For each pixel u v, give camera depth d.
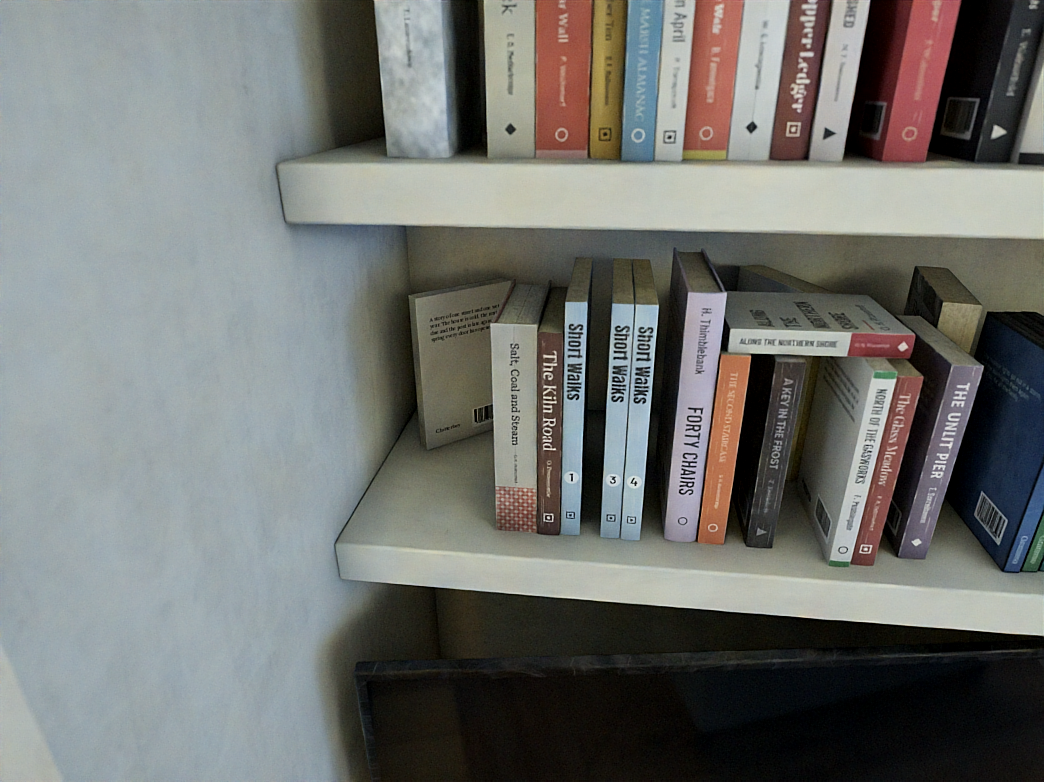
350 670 0.668
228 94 0.411
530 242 0.773
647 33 0.428
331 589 0.611
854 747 0.610
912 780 0.634
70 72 0.290
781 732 0.598
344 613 0.645
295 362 0.519
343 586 0.640
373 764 0.601
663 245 0.755
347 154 0.521
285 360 0.502
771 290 0.681
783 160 0.461
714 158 0.467
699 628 0.979
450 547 0.604
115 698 0.336
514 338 0.544
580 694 0.570
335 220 0.483
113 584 0.331
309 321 0.540
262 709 0.490
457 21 0.498
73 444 0.302
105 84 0.310
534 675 0.560
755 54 0.438
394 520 0.642
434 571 0.609
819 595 0.566
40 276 0.280
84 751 0.316
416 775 0.608
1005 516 0.565
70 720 0.306
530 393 0.563
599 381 0.835
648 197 0.449
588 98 0.460
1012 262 0.715
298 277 0.517
